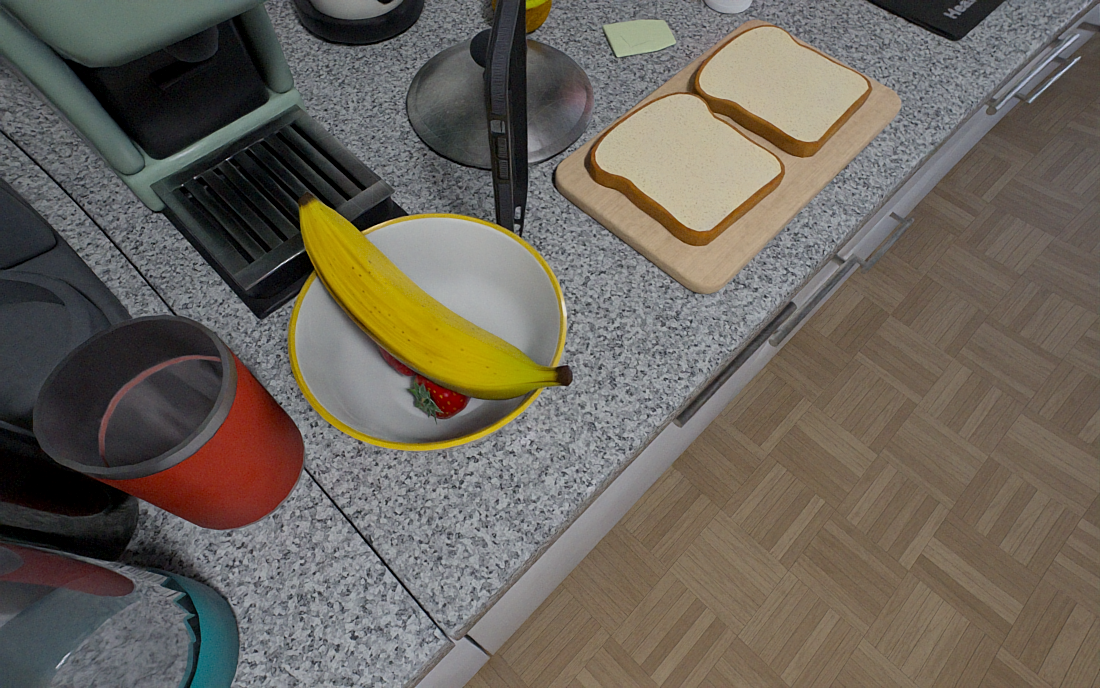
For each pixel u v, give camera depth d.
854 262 0.725
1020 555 1.234
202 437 0.264
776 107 0.482
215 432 0.269
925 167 1.025
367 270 0.327
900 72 0.542
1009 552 1.236
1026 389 1.404
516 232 0.451
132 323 0.285
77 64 0.365
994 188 1.687
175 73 0.382
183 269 0.429
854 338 1.456
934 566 1.217
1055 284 1.541
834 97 0.489
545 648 1.132
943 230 1.615
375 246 0.348
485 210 0.460
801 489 1.283
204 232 0.401
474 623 0.355
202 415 0.364
